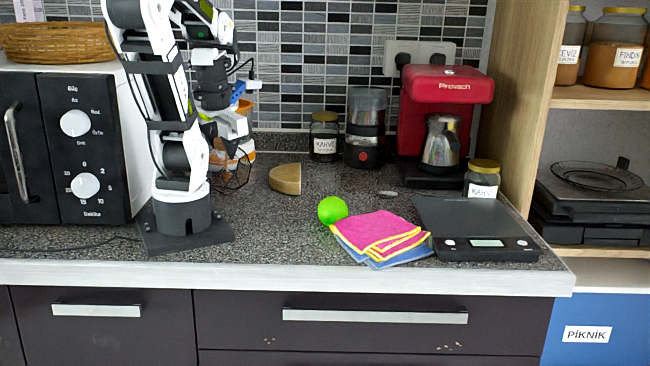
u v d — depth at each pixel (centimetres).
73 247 80.1
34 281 76.1
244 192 103.8
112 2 62.1
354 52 123.1
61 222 85.0
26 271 75.5
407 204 100.2
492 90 99.7
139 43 66.3
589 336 117.6
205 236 81.5
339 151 130.3
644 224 105.7
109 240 80.7
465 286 76.5
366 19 120.3
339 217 86.9
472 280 76.1
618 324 116.4
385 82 125.8
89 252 78.7
